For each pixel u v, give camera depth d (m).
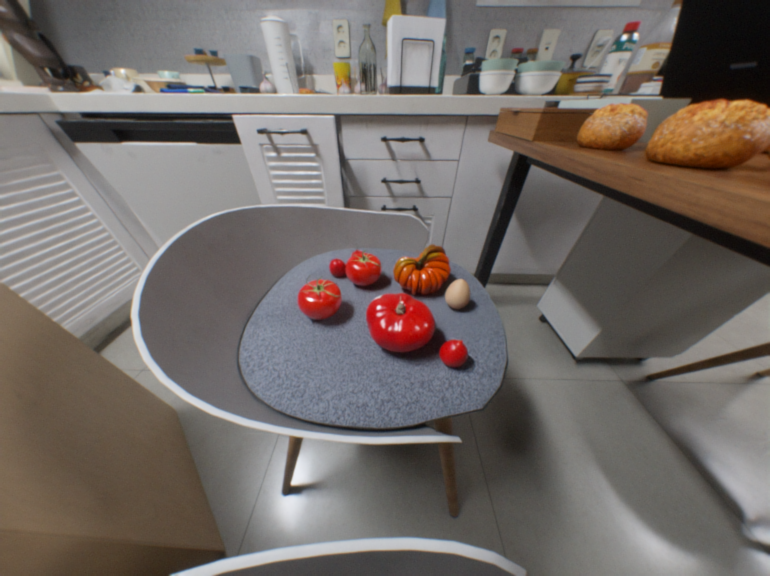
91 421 0.393
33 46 0.790
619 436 0.695
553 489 0.597
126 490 0.369
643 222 0.629
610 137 0.384
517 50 1.036
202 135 0.756
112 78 0.825
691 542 0.526
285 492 0.572
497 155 0.852
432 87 0.787
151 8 1.014
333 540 0.525
